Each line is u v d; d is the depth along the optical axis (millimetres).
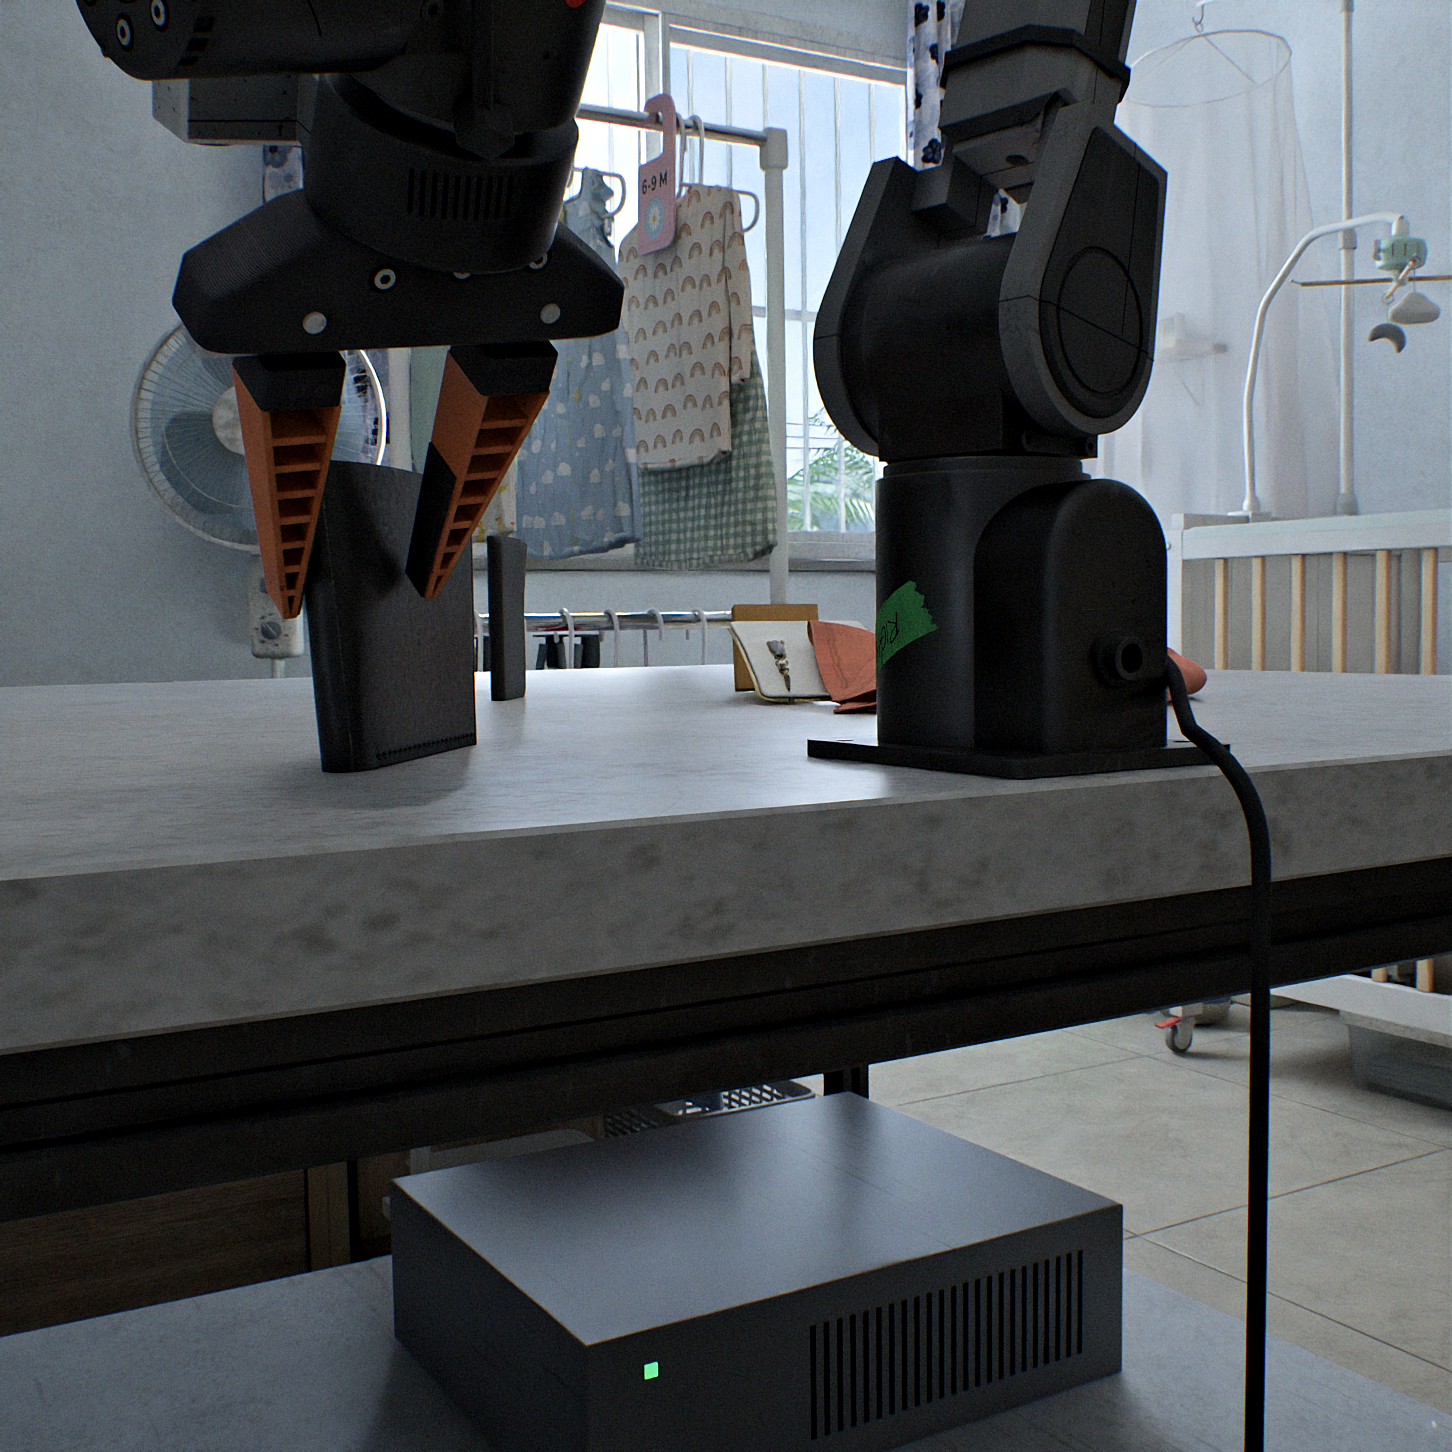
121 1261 1719
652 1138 1295
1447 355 3093
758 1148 1267
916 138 3869
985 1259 1071
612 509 1691
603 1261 1046
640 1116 1846
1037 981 430
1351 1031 2949
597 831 345
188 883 302
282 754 542
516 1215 1130
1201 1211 2072
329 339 403
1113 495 440
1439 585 3133
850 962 393
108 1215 1711
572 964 344
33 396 3000
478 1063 353
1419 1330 1711
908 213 507
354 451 2801
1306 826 460
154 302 3099
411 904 325
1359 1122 2421
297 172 3093
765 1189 1175
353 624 473
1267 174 3311
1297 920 486
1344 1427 1055
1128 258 463
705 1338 962
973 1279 1066
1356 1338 1696
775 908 369
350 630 472
